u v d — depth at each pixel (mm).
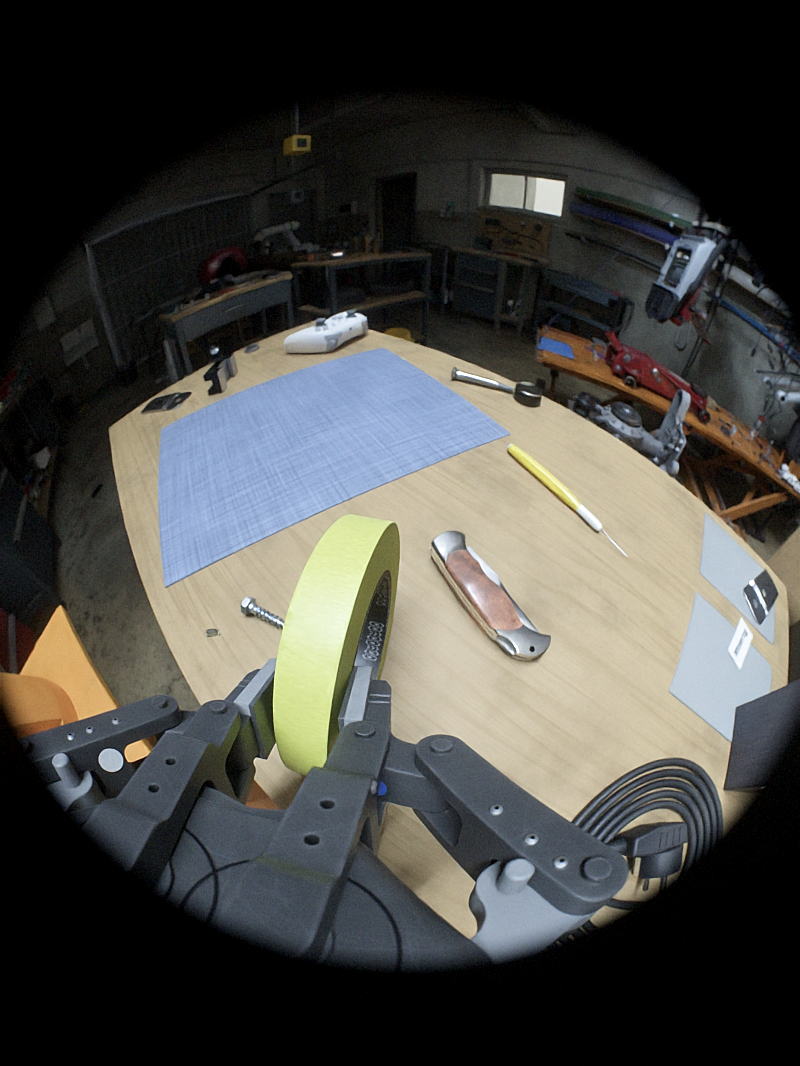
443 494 297
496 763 162
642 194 1143
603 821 119
